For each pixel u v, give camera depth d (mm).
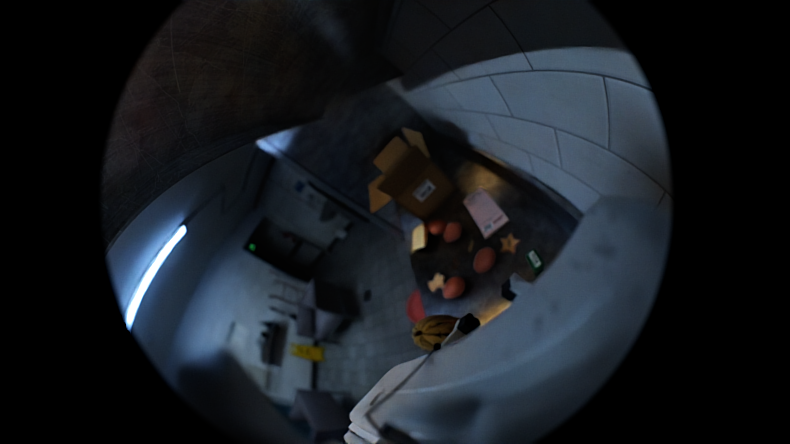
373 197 749
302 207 3683
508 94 186
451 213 622
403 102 828
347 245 3620
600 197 103
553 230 271
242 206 2480
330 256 4109
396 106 838
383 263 2246
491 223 449
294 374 1333
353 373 1239
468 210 558
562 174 189
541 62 80
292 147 886
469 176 647
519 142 272
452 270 474
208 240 1421
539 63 84
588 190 130
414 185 617
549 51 57
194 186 806
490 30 97
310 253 4573
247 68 87
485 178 568
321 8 86
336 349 1735
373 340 1460
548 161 212
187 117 52
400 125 902
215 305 1253
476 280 389
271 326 1670
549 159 205
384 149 884
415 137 620
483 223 474
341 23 144
